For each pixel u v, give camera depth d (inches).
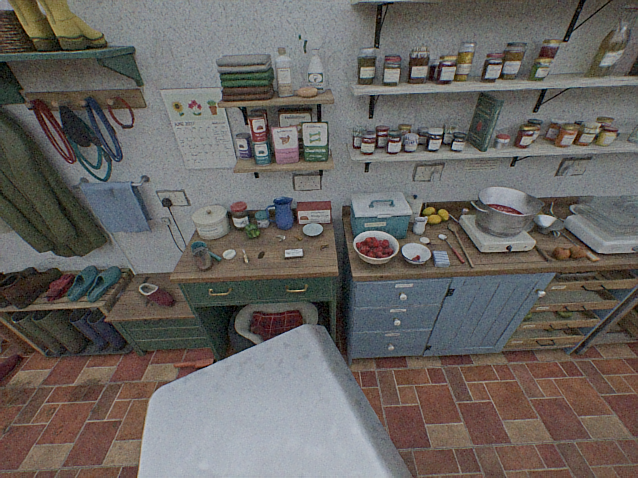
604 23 46.96
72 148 55.09
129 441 62.18
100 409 67.51
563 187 66.67
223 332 76.91
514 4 44.95
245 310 79.55
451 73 43.97
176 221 68.60
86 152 57.22
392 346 66.27
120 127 54.43
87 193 58.73
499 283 54.79
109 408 67.63
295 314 80.89
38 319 70.48
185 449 28.83
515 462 57.49
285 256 55.54
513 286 55.88
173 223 68.94
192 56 47.69
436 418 64.16
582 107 55.33
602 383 69.26
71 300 67.30
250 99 44.87
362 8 44.56
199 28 45.36
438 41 47.66
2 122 49.02
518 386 69.21
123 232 70.07
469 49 48.55
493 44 48.23
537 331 73.15
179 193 63.33
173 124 53.95
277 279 54.95
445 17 45.66
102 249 73.21
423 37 47.23
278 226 63.12
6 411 67.70
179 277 52.54
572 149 52.06
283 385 33.64
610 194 68.41
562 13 45.91
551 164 62.80
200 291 56.17
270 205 60.42
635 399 66.22
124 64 44.84
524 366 73.10
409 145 51.18
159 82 49.92
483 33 47.20
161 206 65.80
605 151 52.29
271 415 31.11
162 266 77.78
